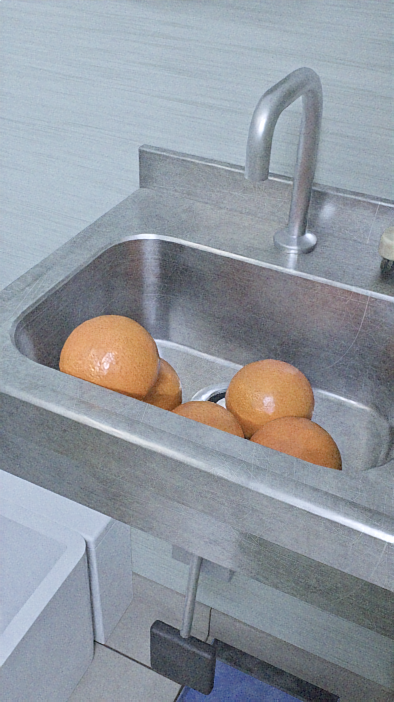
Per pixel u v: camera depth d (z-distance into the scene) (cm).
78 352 52.0
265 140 49.0
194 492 46.3
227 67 66.6
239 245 67.6
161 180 75.3
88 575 112.9
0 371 51.1
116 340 51.8
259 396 58.5
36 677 101.5
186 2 64.8
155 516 50.3
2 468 56.3
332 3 59.3
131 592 130.7
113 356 51.4
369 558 42.2
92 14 69.8
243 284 67.1
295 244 66.4
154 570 124.6
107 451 48.1
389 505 42.5
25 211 89.2
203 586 120.3
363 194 66.9
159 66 69.7
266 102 48.7
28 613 95.4
